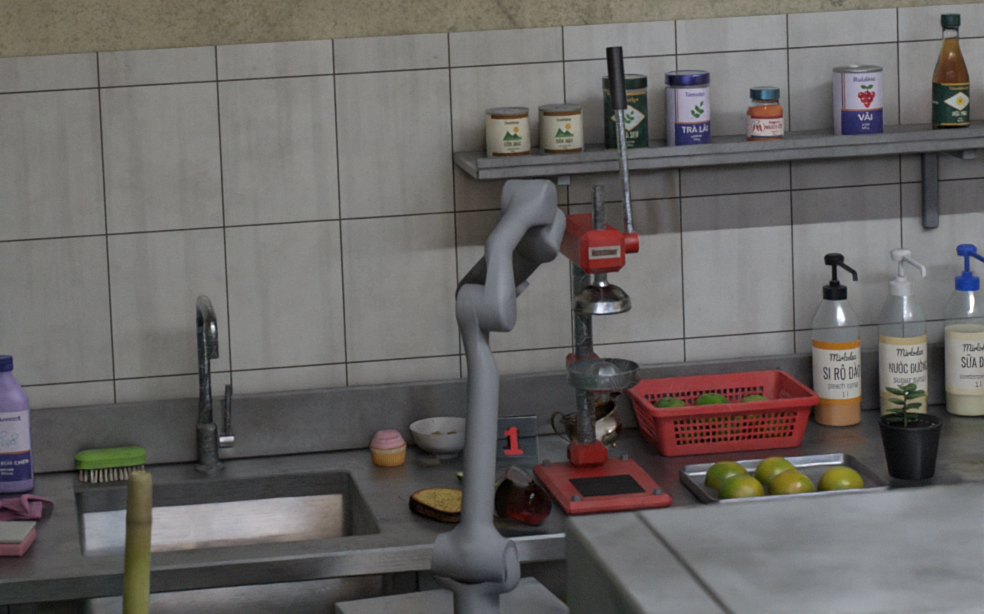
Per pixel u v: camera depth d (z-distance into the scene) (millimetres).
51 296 4004
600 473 3796
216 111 4011
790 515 1936
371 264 4068
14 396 3892
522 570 4152
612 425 3955
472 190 4079
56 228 3995
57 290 4004
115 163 3997
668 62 4102
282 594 3581
